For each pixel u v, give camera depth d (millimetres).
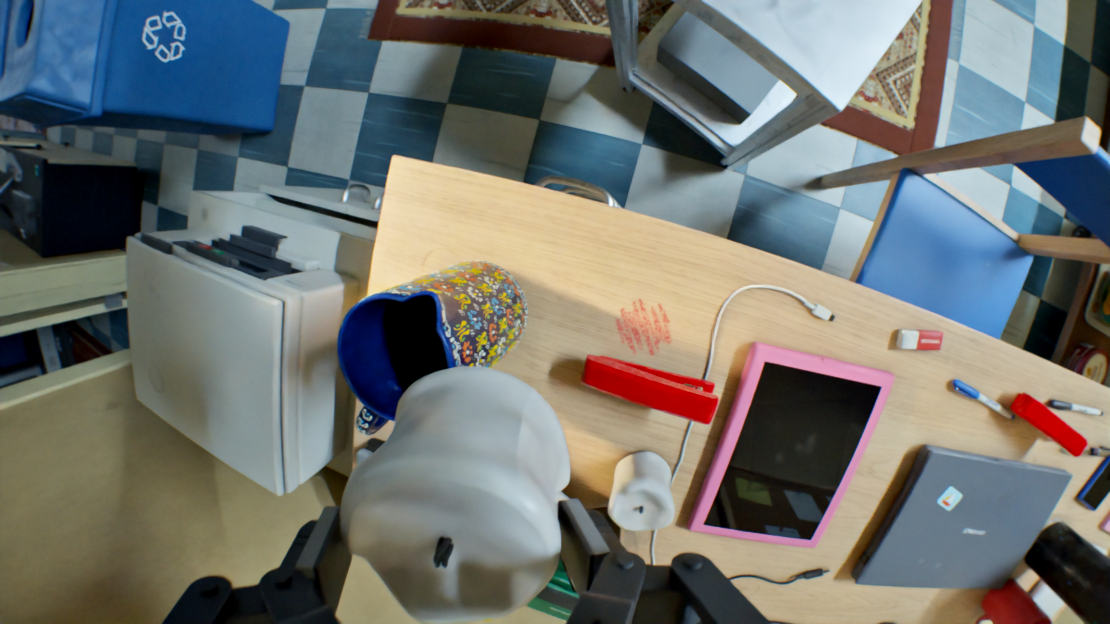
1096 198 328
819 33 416
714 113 938
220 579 75
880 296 413
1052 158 328
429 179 472
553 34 1093
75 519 395
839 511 469
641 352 472
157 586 387
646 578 104
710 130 958
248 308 486
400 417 154
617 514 437
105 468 509
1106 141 781
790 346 442
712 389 456
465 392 152
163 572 411
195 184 1415
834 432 434
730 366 458
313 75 1237
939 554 430
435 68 1170
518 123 1167
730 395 464
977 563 422
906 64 930
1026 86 847
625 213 445
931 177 638
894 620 488
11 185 1028
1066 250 492
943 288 653
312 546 99
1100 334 829
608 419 494
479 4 1106
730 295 441
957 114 928
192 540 486
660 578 104
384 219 492
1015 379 393
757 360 435
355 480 112
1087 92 786
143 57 721
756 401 443
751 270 434
